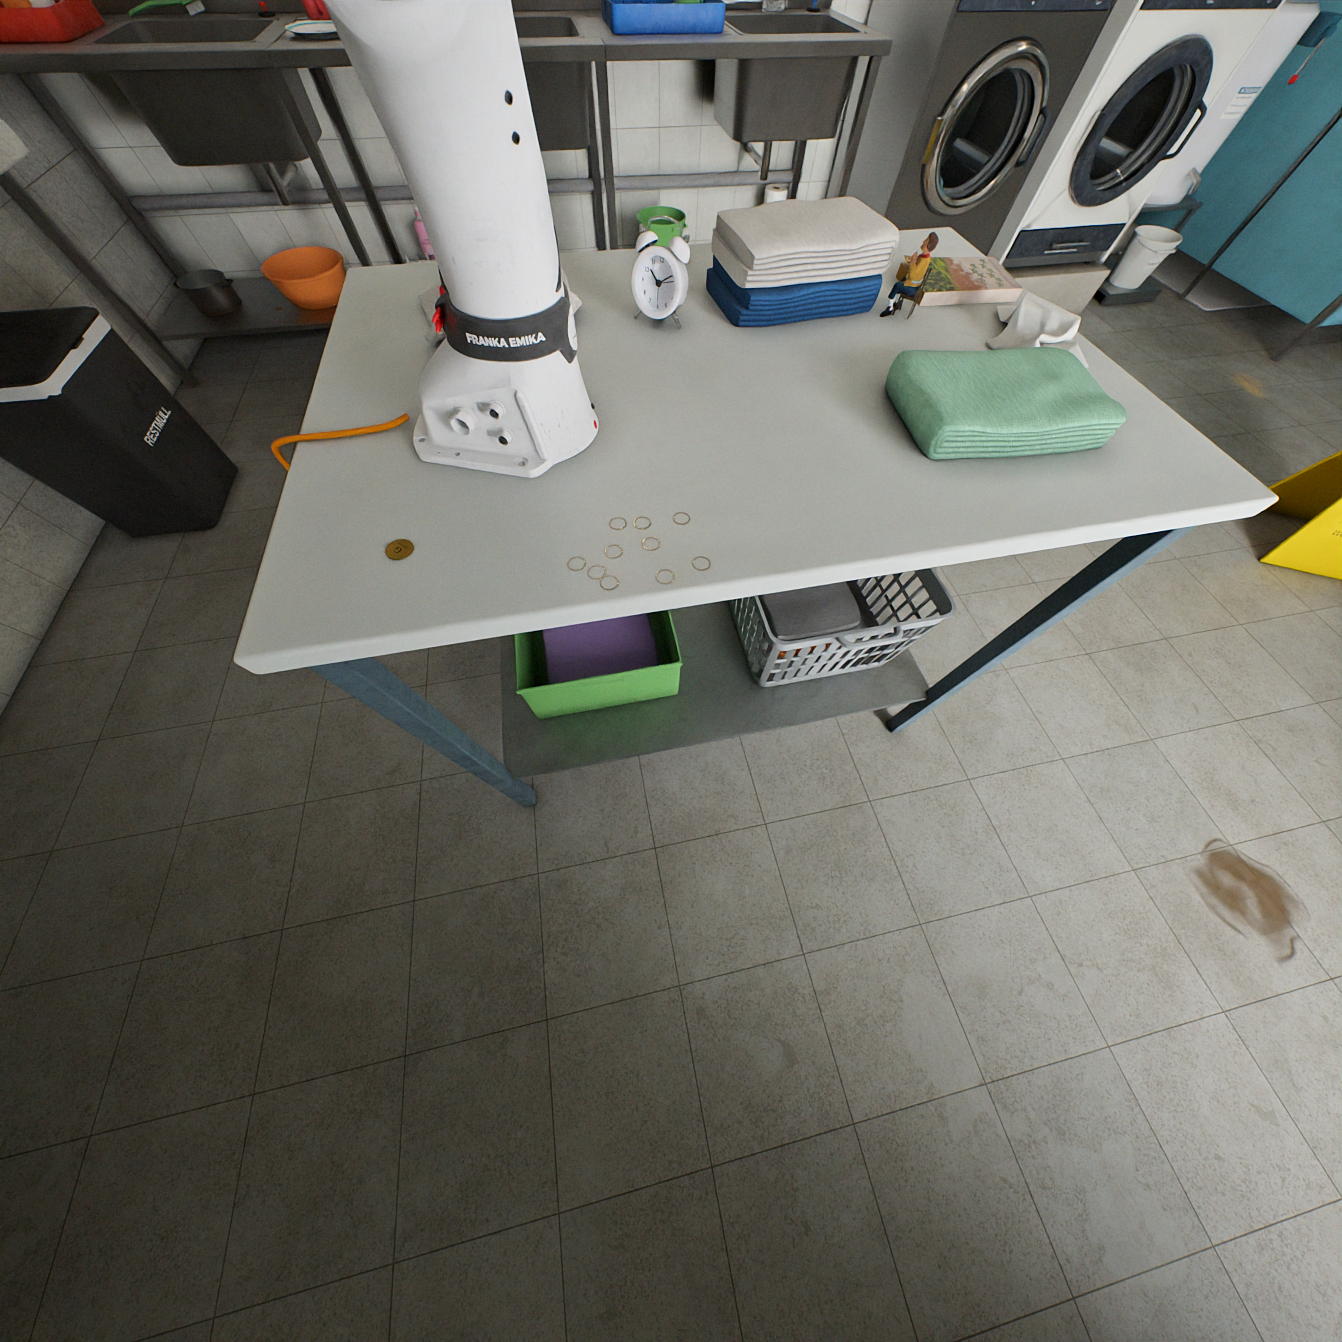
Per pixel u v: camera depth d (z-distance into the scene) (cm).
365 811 115.3
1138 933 105.0
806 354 64.1
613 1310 76.8
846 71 164.1
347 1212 81.7
